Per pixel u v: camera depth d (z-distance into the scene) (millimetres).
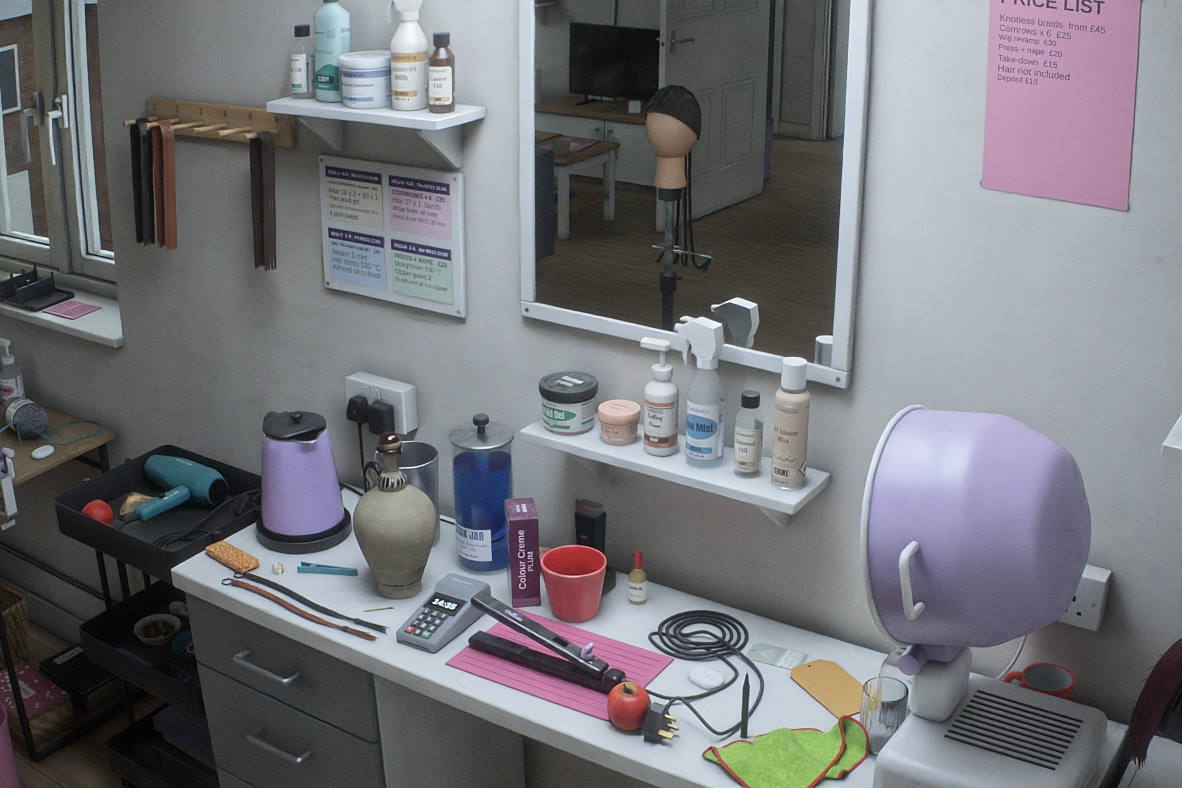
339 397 2757
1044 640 2158
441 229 2456
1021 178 1916
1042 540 1702
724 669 2247
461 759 2621
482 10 2265
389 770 2426
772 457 2188
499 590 2450
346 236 2578
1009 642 2191
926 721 1934
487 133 2349
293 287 2718
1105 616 2089
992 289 2000
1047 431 2035
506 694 2166
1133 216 1854
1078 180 1875
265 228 2586
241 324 2836
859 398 2175
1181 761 2024
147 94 2754
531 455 2553
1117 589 2063
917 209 2015
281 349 2798
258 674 2478
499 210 2394
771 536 2350
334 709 2394
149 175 2744
